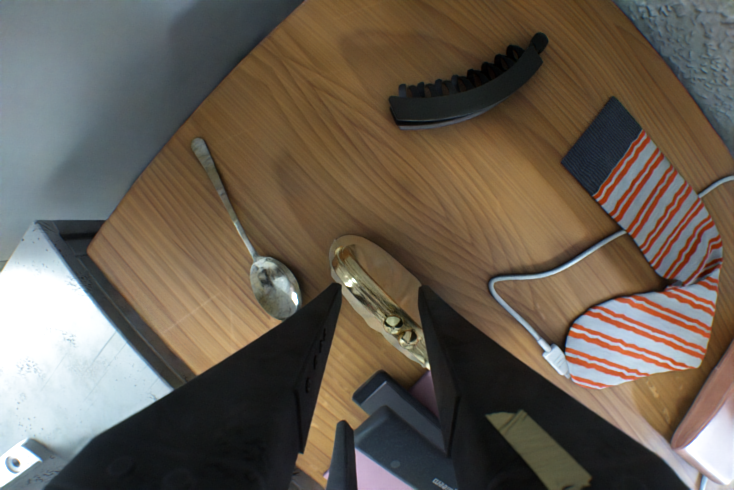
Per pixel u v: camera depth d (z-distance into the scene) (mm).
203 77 345
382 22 217
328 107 220
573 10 217
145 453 51
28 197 250
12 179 223
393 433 170
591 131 220
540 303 229
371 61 219
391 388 213
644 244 223
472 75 210
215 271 226
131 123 306
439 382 97
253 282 218
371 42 218
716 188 225
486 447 58
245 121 220
